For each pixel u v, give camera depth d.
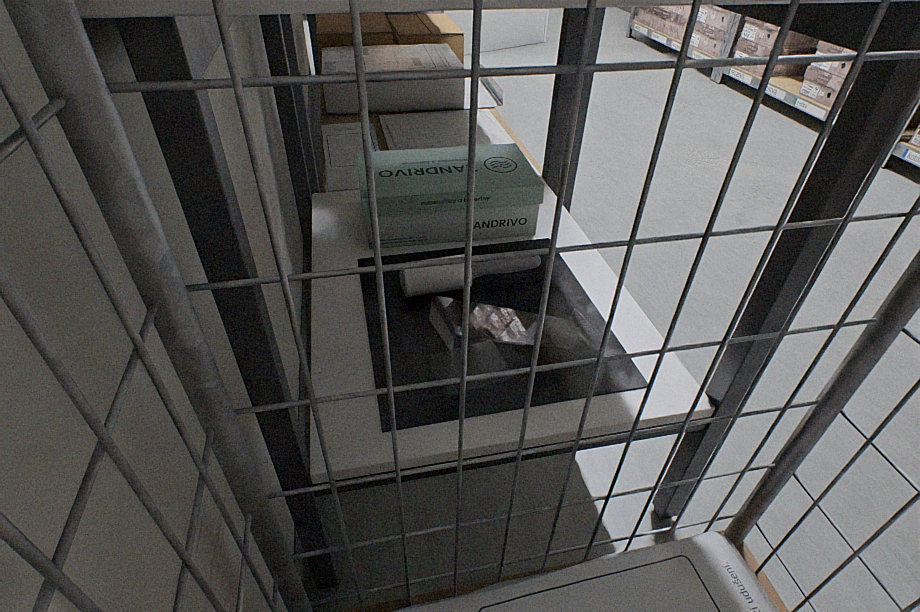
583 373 0.674
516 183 0.880
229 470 0.348
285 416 0.488
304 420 0.943
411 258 0.871
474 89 0.232
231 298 0.394
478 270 0.793
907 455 0.919
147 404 0.314
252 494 0.372
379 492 0.846
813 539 0.797
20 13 0.177
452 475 0.872
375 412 0.622
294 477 0.549
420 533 0.478
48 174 0.177
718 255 1.405
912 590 0.742
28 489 0.201
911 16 0.373
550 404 0.636
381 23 1.979
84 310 0.256
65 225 0.248
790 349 1.124
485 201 0.873
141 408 0.305
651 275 1.328
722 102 2.399
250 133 0.224
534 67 0.235
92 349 0.259
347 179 1.286
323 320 0.750
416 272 0.759
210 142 0.322
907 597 0.734
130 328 0.221
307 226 1.063
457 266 0.773
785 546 0.788
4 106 0.214
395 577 0.743
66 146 0.258
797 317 1.208
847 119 0.430
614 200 1.639
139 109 0.356
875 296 1.276
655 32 3.080
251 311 0.406
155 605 0.293
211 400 0.306
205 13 0.271
